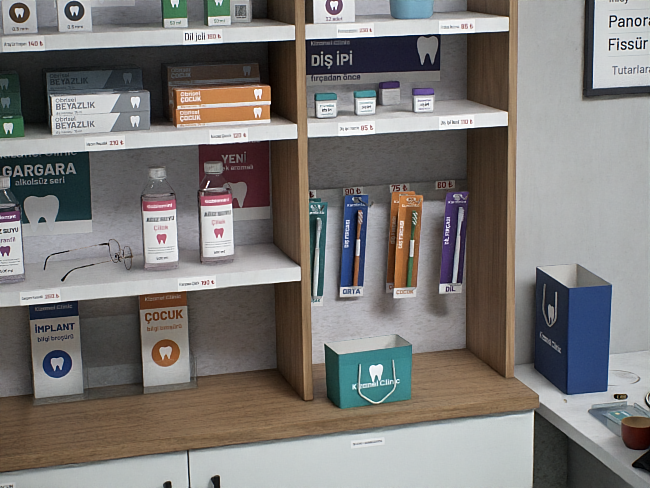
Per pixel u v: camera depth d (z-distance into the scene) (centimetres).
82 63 280.6
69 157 283.7
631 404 296.7
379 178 303.3
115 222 289.2
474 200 305.3
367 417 275.9
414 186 305.1
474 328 311.3
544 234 321.1
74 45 257.1
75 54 279.8
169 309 292.2
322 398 285.9
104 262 285.1
